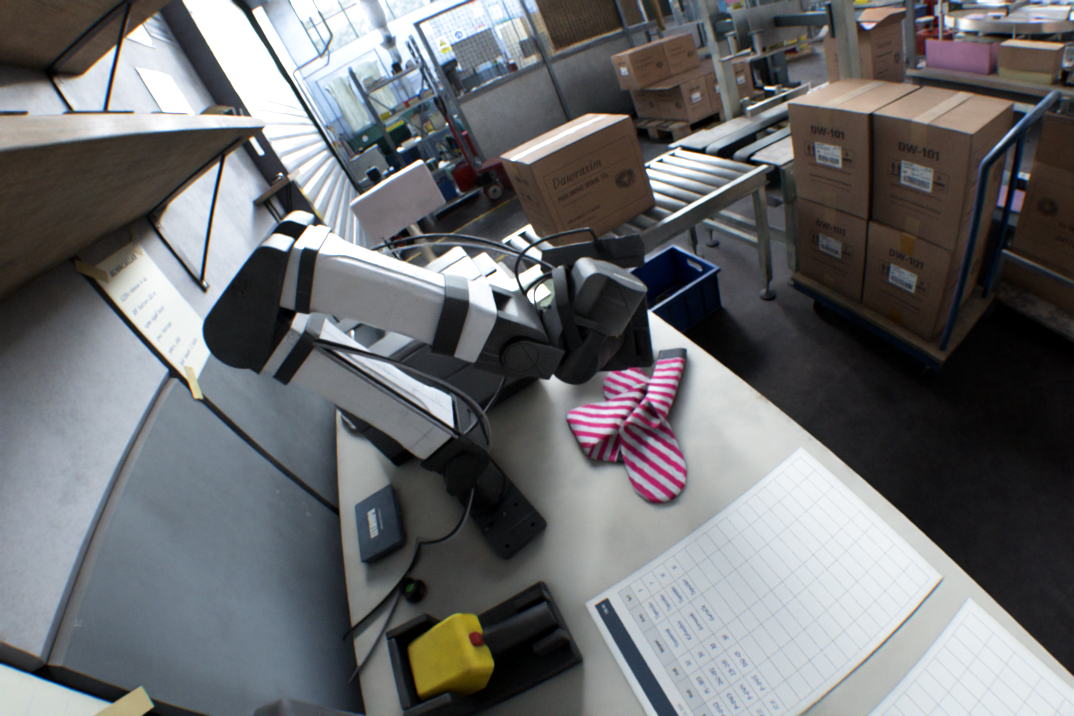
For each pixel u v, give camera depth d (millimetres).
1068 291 877
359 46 5461
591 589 417
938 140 725
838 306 1386
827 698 251
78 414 271
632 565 419
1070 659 465
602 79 4328
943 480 946
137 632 223
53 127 121
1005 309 1162
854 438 1189
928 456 1018
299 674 363
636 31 4106
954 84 1098
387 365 422
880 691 233
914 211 912
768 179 1657
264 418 616
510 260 3044
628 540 442
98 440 284
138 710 180
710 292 1801
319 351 344
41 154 117
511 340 380
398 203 1013
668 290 2103
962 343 1187
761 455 445
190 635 271
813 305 1581
